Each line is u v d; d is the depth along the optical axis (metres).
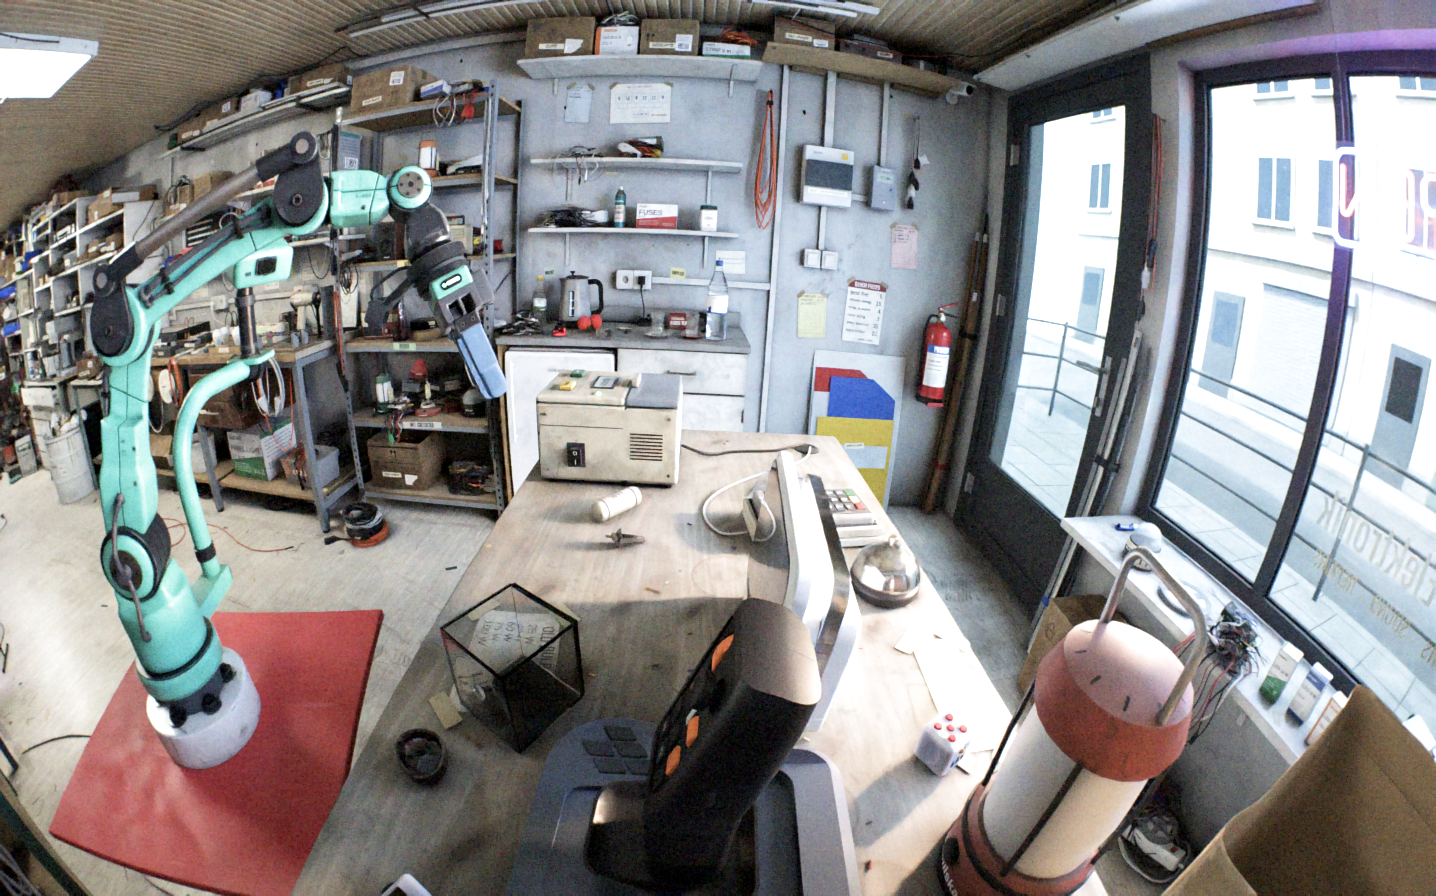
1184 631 0.886
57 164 1.239
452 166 2.158
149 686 0.252
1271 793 0.066
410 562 2.062
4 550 0.945
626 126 2.261
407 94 1.823
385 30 1.763
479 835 0.262
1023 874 0.196
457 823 0.266
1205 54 0.864
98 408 2.087
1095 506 1.506
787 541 0.343
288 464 2.165
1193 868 0.061
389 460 2.359
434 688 0.373
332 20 1.493
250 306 0.511
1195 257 1.167
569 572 0.556
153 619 0.259
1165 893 0.067
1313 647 0.647
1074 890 0.181
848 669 0.443
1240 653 0.747
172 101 1.529
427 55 2.053
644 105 2.230
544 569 0.556
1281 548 0.823
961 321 2.586
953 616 1.989
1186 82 1.012
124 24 0.670
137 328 0.231
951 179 2.378
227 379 0.470
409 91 1.831
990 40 1.767
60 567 1.163
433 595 1.885
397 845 0.236
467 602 0.485
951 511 2.802
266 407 1.823
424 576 1.989
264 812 0.276
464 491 2.460
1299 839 0.075
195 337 2.018
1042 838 0.186
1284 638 0.757
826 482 0.822
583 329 2.215
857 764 0.344
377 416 2.278
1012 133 2.075
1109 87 1.362
